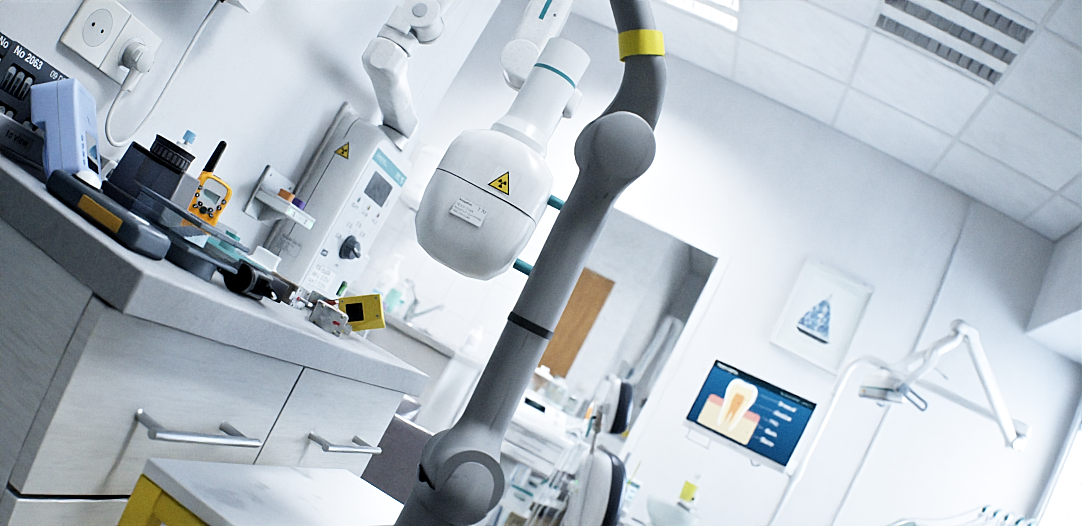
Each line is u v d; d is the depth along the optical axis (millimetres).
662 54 878
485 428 818
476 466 781
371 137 1649
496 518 4230
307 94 1534
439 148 4919
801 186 4514
